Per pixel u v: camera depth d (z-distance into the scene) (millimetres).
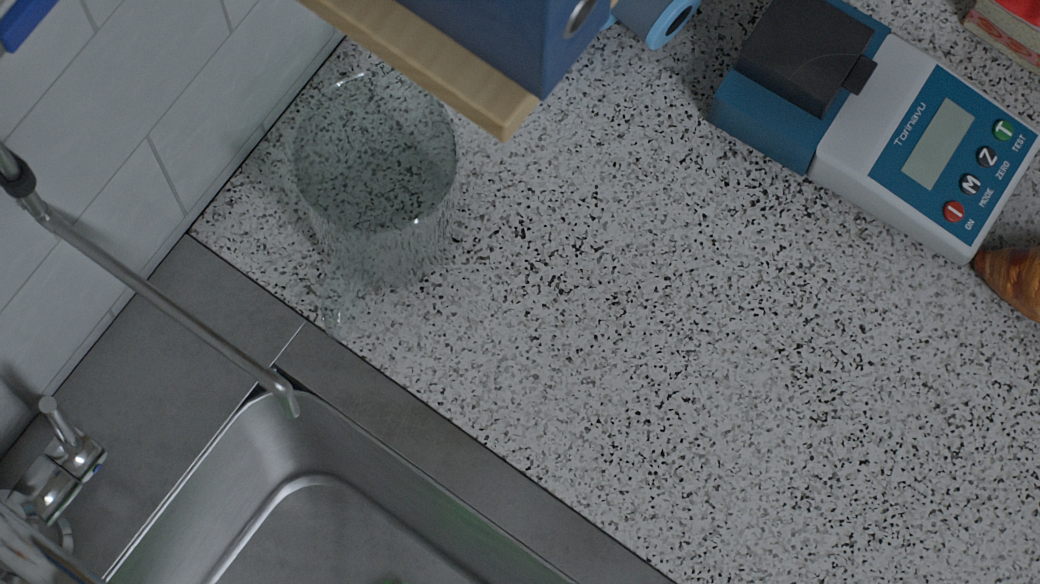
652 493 1295
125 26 1054
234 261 1332
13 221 1084
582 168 1348
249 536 1485
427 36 857
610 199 1342
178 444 1302
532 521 1290
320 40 1333
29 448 1301
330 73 1364
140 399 1309
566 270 1331
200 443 1302
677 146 1352
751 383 1312
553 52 807
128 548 1286
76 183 1127
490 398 1310
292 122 1355
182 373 1313
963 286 1328
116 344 1318
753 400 1310
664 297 1326
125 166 1174
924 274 1330
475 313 1323
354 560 1482
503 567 1381
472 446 1302
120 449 1301
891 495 1295
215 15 1150
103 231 1208
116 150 1147
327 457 1450
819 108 1286
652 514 1292
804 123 1303
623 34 1371
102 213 1188
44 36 980
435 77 853
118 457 1300
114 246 1239
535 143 1352
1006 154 1315
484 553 1383
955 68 1365
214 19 1152
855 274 1330
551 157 1350
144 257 1298
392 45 856
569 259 1332
